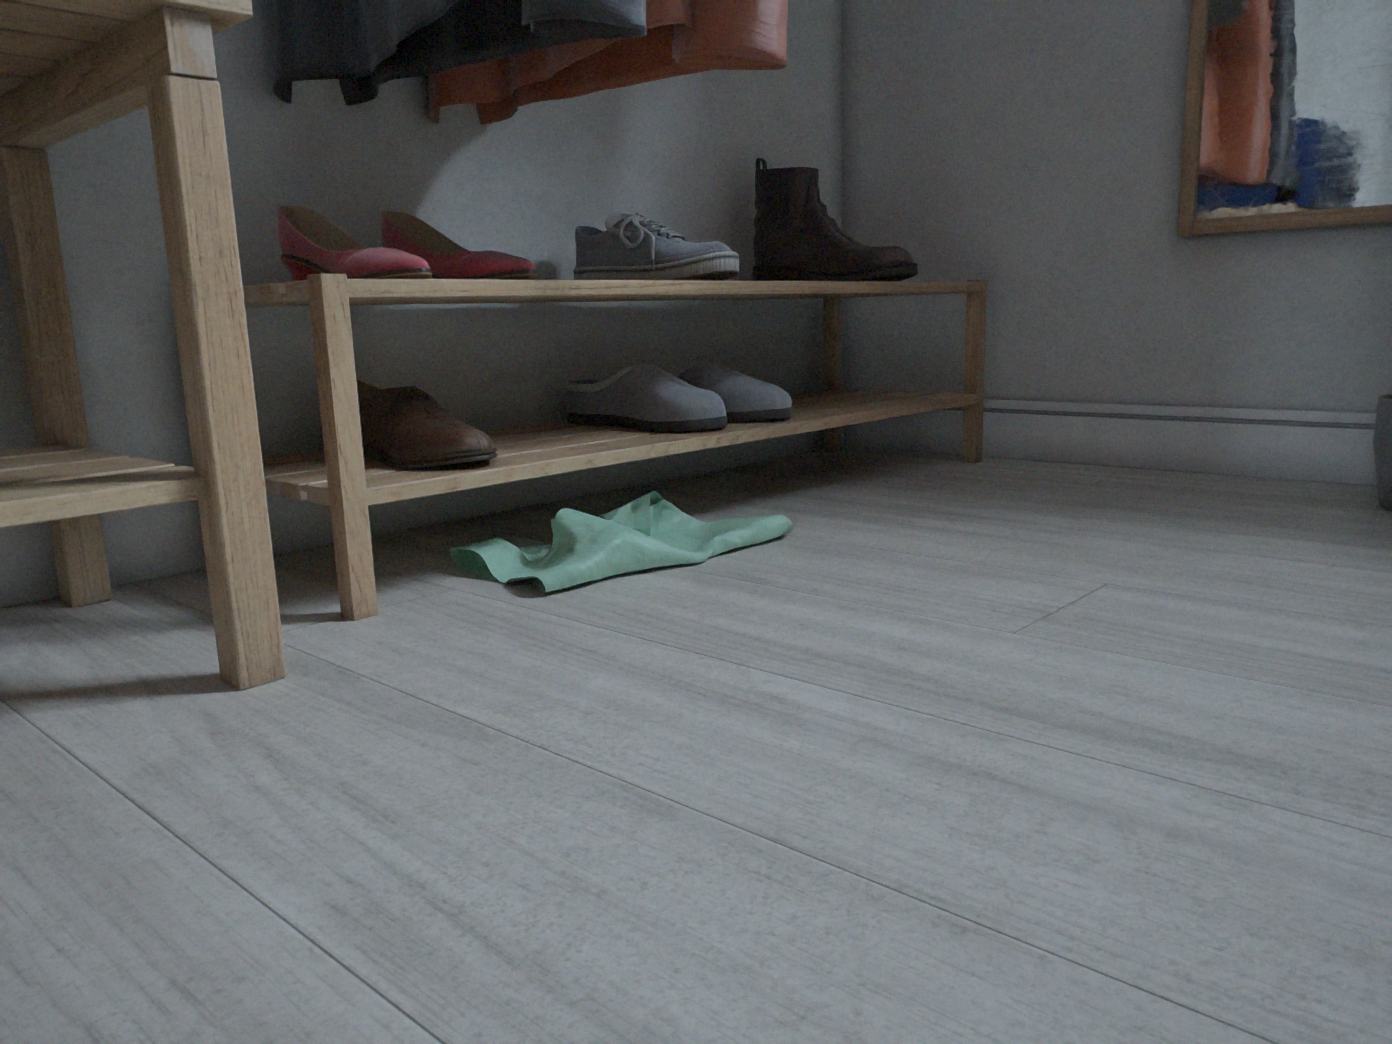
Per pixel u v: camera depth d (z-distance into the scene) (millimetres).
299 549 1216
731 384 1382
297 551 1216
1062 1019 383
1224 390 1545
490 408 1406
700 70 1150
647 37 1163
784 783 581
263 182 1148
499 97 1248
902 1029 380
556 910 463
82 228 1024
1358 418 1428
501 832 535
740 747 631
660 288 1153
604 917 456
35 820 563
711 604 943
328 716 700
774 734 649
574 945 436
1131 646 794
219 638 763
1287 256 1461
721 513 1372
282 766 623
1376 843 499
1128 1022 380
